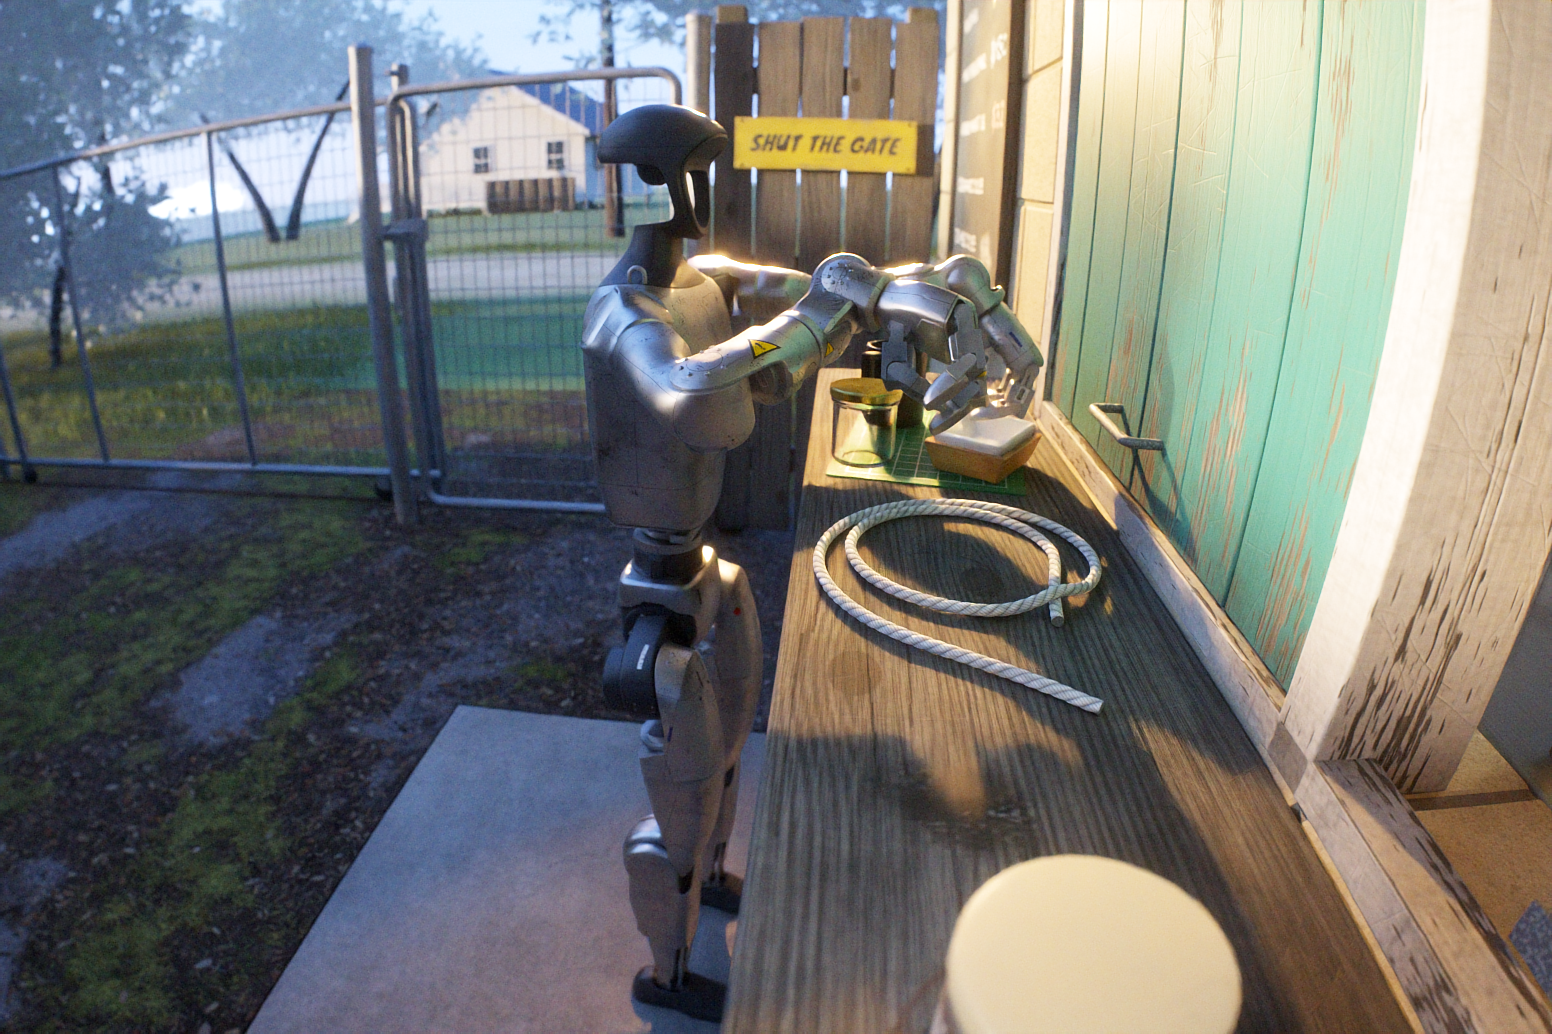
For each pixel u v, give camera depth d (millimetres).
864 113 2336
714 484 994
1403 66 329
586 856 1550
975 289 860
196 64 17133
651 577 1020
